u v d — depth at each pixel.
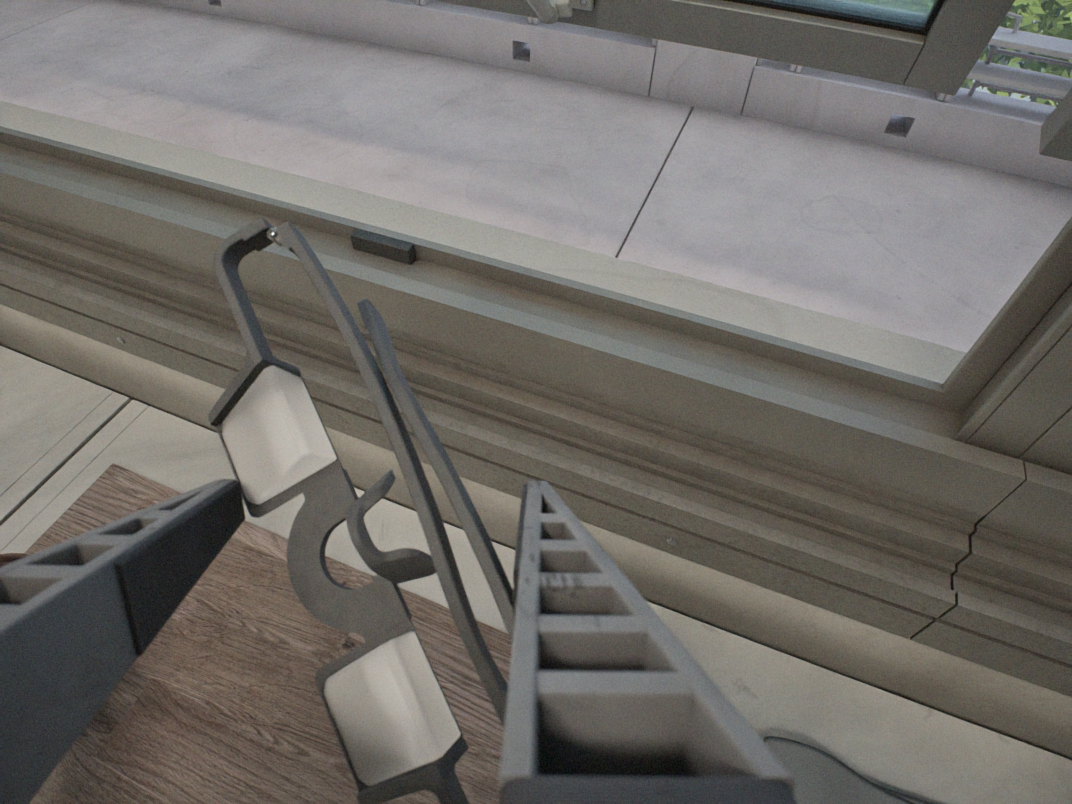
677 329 0.369
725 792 0.052
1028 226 1.250
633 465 0.384
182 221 0.423
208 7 1.885
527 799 0.052
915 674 0.406
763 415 0.339
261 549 0.436
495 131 1.441
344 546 0.442
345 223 0.415
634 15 0.549
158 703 0.369
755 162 1.381
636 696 0.065
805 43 0.513
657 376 0.349
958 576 0.342
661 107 1.544
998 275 1.140
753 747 0.057
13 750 0.077
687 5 0.521
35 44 1.737
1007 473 0.303
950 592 0.332
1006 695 0.383
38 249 0.492
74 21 1.854
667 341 0.366
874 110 1.406
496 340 0.379
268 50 1.723
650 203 1.262
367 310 0.150
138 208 0.432
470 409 0.409
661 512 0.372
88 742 0.354
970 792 0.350
